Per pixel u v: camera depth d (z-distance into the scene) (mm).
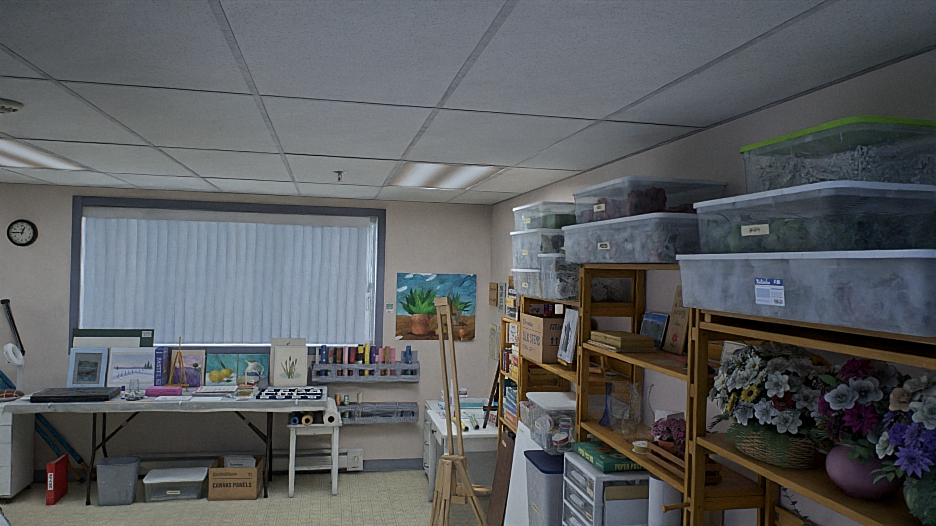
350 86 2081
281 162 3732
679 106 2228
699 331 2025
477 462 5190
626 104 2214
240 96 2246
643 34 1548
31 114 2627
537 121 2512
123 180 4802
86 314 5341
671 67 1797
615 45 1627
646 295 3008
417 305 5791
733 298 1746
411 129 2724
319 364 5539
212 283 5538
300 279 5681
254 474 4974
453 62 1807
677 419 2468
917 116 1636
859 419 1448
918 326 1220
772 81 1909
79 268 5268
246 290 5578
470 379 5908
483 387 5931
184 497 4946
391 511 4816
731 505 2069
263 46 1715
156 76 2026
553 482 3012
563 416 3556
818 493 1523
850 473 1471
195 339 5495
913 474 1361
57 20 1566
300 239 5678
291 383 5521
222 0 1418
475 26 1532
